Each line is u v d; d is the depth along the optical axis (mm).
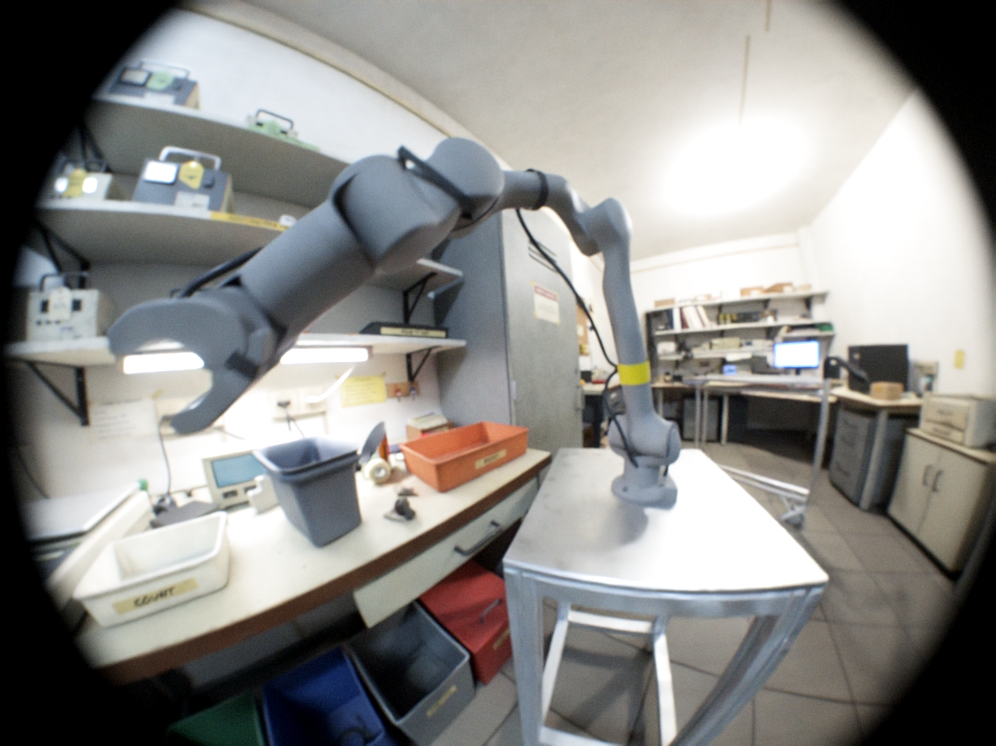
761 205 1528
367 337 558
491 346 787
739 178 1216
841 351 1415
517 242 772
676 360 2989
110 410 215
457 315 892
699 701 325
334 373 702
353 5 329
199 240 296
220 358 101
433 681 495
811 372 1877
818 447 705
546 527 305
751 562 169
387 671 498
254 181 405
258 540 247
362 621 670
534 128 1138
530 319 828
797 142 767
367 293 783
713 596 159
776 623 129
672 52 550
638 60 636
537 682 256
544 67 736
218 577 148
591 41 580
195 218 240
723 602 156
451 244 884
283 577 195
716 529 236
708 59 525
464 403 912
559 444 1003
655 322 3135
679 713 314
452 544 372
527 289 816
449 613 577
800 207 1361
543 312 903
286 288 116
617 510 324
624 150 1272
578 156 1370
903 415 601
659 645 473
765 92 565
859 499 722
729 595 152
